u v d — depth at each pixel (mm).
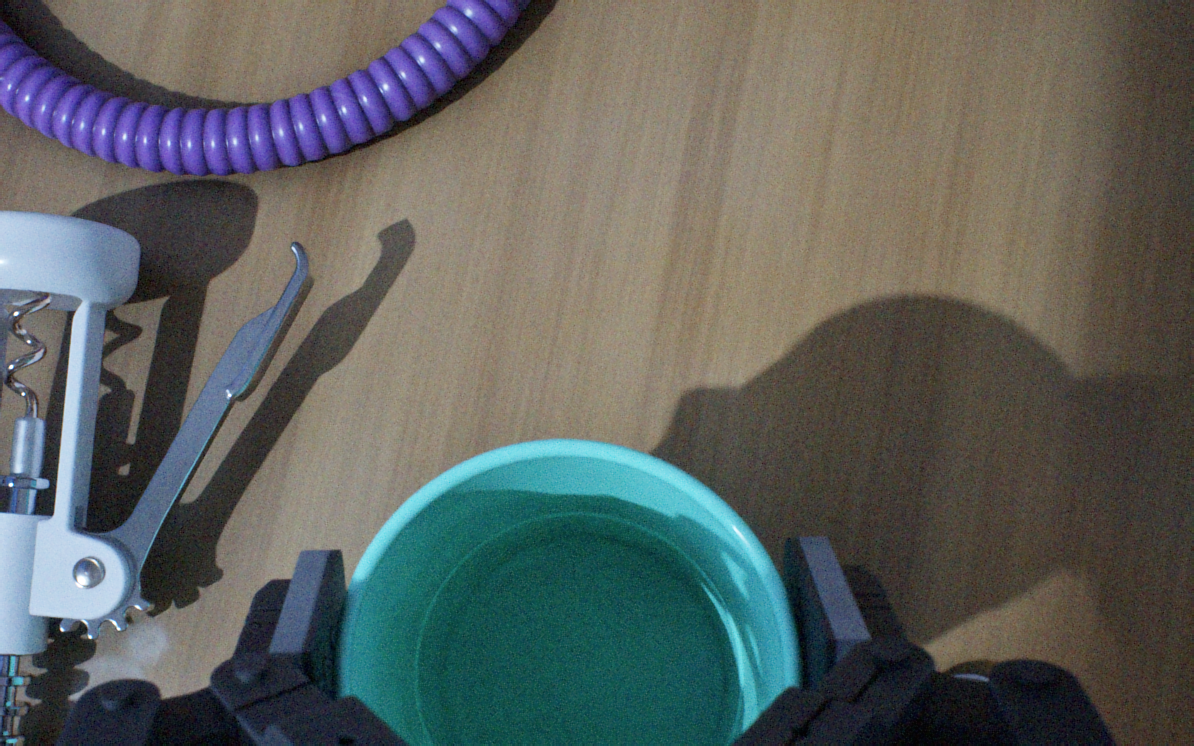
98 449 354
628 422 341
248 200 362
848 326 340
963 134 345
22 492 334
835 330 340
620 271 348
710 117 353
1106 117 343
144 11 375
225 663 215
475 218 355
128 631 344
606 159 354
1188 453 326
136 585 329
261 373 333
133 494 350
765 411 338
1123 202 338
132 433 353
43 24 377
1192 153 339
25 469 334
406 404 348
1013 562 326
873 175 346
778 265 344
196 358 355
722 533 244
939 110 347
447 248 354
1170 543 323
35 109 356
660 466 239
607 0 362
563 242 351
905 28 352
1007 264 338
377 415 348
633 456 240
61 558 329
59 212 367
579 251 350
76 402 332
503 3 349
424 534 258
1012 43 348
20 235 320
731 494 335
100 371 357
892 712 195
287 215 360
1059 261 337
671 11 359
